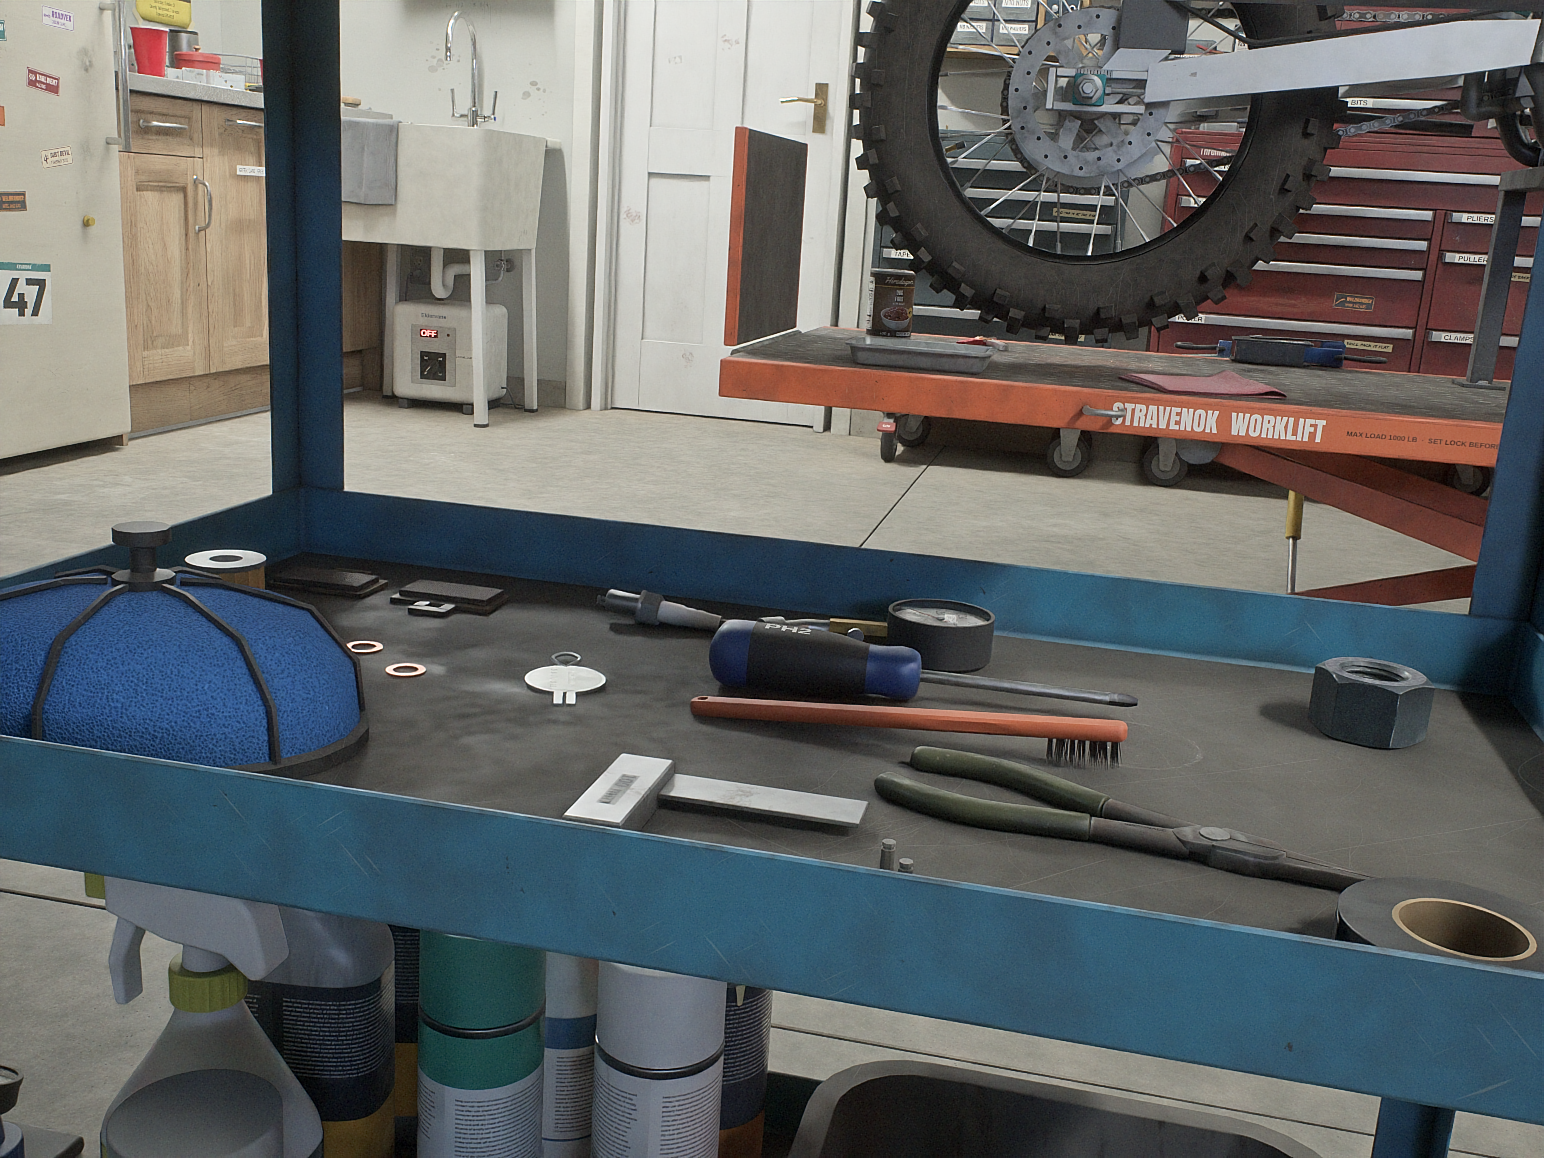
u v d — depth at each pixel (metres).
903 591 0.852
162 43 3.780
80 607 0.579
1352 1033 0.414
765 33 4.670
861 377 1.923
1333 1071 0.417
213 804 0.480
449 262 4.965
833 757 0.637
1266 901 0.527
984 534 3.420
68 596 0.588
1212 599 0.814
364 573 0.874
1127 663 0.804
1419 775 0.662
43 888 1.476
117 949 0.704
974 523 3.537
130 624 0.570
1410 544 3.623
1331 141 2.027
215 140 4.036
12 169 3.269
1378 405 1.908
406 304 4.670
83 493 3.236
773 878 0.442
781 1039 1.292
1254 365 2.386
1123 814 0.579
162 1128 0.587
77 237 3.493
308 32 0.859
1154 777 0.639
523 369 4.992
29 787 0.495
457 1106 0.771
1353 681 0.692
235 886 0.485
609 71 4.708
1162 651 0.826
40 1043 1.219
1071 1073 1.270
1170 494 4.099
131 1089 0.705
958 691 0.737
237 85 4.088
